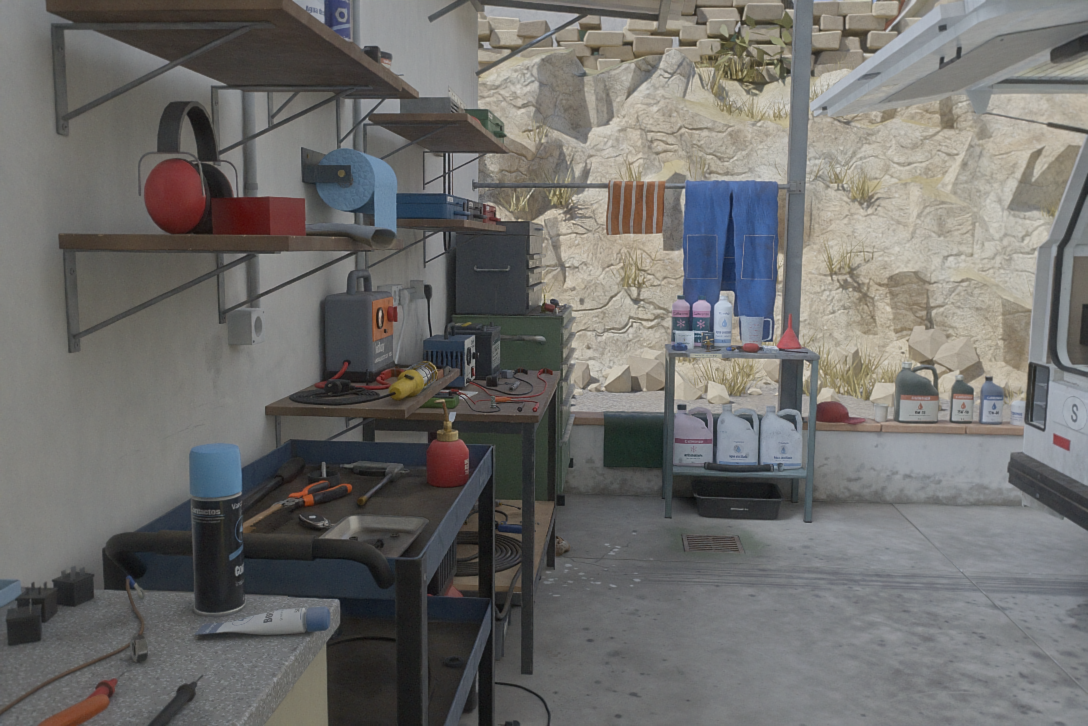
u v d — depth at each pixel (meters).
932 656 2.945
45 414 1.228
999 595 3.469
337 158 2.197
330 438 2.050
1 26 1.127
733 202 4.538
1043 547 4.033
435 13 3.469
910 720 2.544
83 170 1.303
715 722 2.523
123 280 1.413
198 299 1.665
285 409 1.981
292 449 1.983
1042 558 3.890
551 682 2.745
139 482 1.472
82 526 1.318
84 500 1.321
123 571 1.274
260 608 0.991
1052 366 3.374
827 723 2.524
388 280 3.015
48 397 1.234
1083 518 2.962
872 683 2.758
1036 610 3.328
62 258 1.258
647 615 3.249
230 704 0.785
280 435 2.070
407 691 1.263
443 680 1.734
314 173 2.186
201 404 1.685
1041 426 3.455
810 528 4.274
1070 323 3.423
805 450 4.717
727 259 4.646
